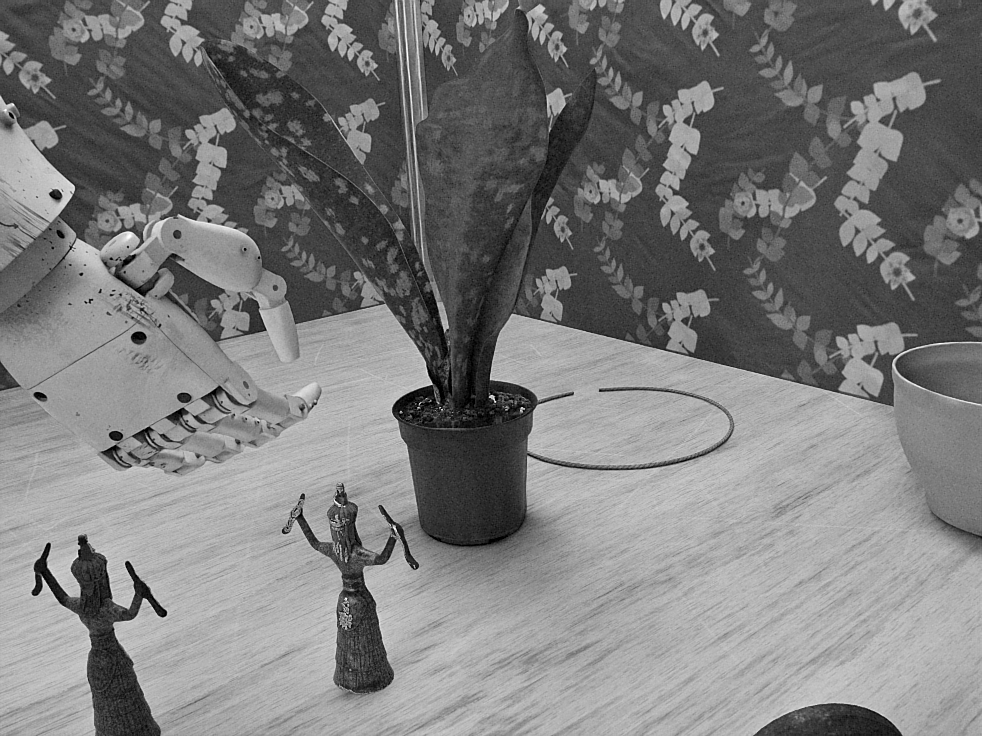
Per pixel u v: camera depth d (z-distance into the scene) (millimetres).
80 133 1052
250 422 428
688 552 609
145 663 520
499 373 1012
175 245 367
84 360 362
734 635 515
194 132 1137
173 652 529
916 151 772
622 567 595
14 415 965
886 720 344
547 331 1172
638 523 653
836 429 801
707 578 576
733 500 679
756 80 879
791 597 549
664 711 457
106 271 351
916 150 772
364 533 662
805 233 877
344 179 600
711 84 922
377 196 656
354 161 654
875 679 470
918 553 589
